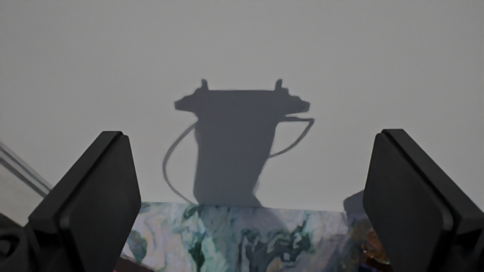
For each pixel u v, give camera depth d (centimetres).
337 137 40.2
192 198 58.8
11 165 54.0
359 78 32.7
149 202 62.4
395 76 31.9
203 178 52.6
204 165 49.5
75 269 7.1
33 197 82.3
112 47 33.9
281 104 37.0
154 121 42.7
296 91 35.2
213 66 34.0
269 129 40.8
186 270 52.5
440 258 6.8
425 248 7.0
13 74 39.2
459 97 32.8
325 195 51.6
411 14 26.8
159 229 58.2
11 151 53.9
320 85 34.1
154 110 40.9
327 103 35.9
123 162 9.4
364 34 28.8
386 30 28.2
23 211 90.6
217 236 55.6
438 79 31.5
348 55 30.7
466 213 6.2
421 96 33.4
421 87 32.5
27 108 44.2
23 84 40.4
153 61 34.6
